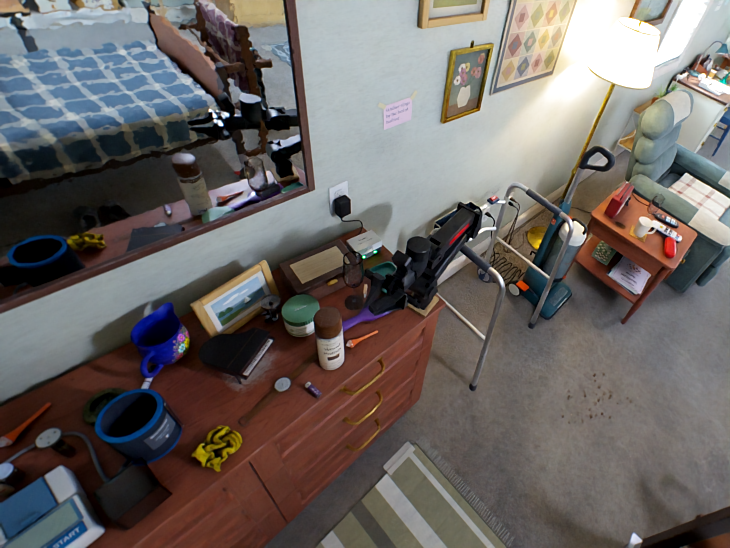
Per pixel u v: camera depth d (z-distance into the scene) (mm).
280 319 1166
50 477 777
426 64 1302
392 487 1643
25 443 844
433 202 1849
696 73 4234
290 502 1328
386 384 1384
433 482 1688
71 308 894
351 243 1346
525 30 1598
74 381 943
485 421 1922
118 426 844
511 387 2075
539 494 1750
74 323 918
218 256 1114
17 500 745
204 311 1010
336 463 1466
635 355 2394
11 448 833
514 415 1974
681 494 1883
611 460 1923
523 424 1952
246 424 956
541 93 2051
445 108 1481
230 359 978
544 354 2260
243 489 1011
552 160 2764
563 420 2011
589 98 2621
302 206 1245
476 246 2585
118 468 848
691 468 1980
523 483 1767
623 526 1734
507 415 1966
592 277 2787
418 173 1623
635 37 1868
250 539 1255
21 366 883
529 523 1665
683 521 1801
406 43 1189
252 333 1036
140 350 941
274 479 1122
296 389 1039
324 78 1047
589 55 2233
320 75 1033
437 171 1723
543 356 2249
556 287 2523
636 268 2610
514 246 2835
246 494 1041
